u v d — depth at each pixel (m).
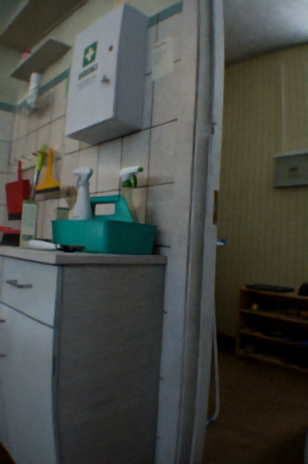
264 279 2.789
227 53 2.974
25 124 1.923
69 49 1.605
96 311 0.828
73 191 1.450
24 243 0.981
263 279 2.795
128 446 0.904
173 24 1.072
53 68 1.723
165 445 0.941
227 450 1.269
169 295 0.977
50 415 0.739
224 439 1.371
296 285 2.590
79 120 1.198
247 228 2.939
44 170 1.679
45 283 0.786
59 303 0.754
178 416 0.919
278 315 2.410
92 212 1.080
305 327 2.490
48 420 0.747
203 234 0.983
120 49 1.070
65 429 0.755
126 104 1.093
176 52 1.052
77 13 1.618
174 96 1.044
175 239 0.976
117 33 1.073
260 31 2.543
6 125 2.039
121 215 0.981
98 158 1.330
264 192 2.847
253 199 2.917
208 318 1.004
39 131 1.766
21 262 0.897
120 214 0.984
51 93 1.690
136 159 1.156
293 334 2.448
